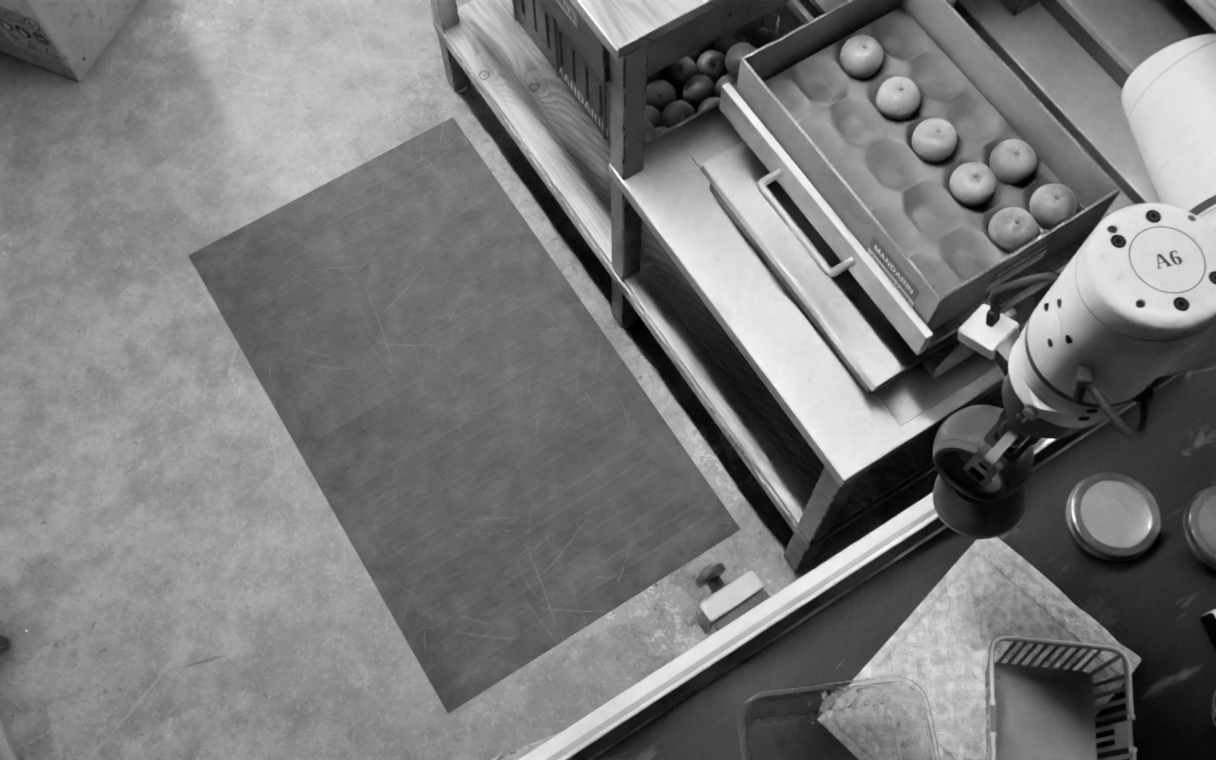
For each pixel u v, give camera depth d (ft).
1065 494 4.685
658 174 6.268
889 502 7.412
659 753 4.346
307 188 8.315
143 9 8.913
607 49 5.356
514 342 7.831
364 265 8.059
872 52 5.607
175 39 8.806
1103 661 4.432
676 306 7.175
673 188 6.235
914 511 4.550
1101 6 6.365
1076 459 4.738
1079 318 2.876
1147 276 2.749
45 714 7.010
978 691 4.398
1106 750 4.204
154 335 7.913
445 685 7.025
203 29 8.836
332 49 8.751
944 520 4.077
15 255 8.153
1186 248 2.777
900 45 5.827
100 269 8.103
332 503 7.459
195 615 7.214
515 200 8.254
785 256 5.836
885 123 5.568
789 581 7.237
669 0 5.361
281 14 8.876
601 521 7.372
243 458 7.583
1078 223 5.196
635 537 7.333
